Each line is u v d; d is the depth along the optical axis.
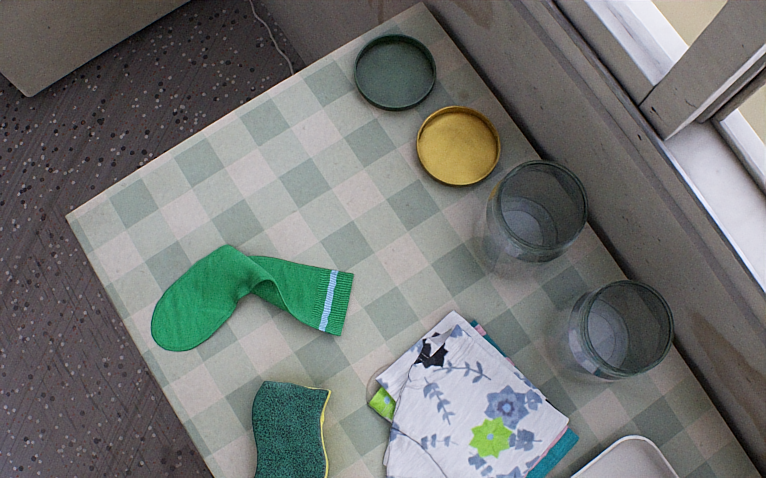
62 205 1.630
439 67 0.776
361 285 0.724
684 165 0.575
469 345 0.690
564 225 0.739
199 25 1.732
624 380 0.704
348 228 0.737
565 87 0.642
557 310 0.719
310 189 0.745
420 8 0.792
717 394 0.707
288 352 0.709
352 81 0.772
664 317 0.725
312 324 0.702
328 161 0.752
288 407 0.672
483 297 0.722
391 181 0.748
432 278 0.726
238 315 0.717
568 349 0.711
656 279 0.694
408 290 0.723
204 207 0.741
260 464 0.660
